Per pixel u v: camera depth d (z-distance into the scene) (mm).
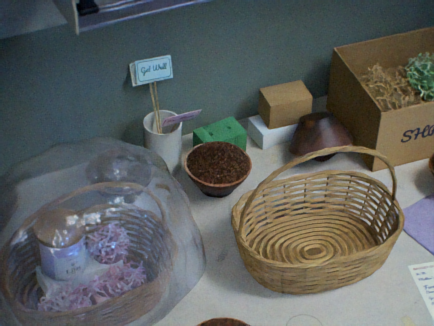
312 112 2327
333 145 2151
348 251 2050
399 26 2337
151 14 1842
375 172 2206
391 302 1971
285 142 2257
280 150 2239
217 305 1948
